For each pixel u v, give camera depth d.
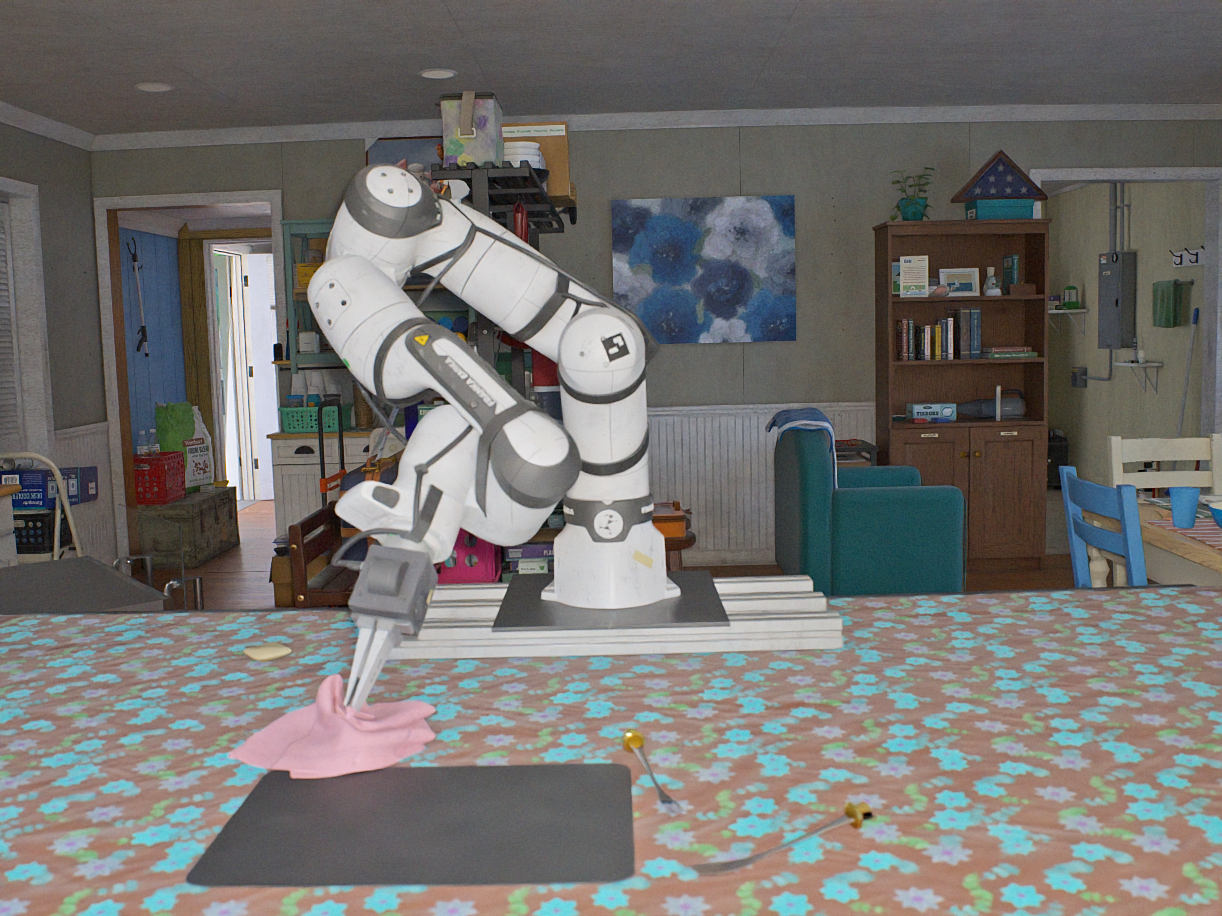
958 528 4.619
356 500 1.157
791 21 4.035
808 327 5.871
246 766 1.045
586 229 5.838
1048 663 1.291
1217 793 0.916
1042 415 5.587
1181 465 6.682
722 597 1.501
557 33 4.129
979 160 5.761
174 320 7.077
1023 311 5.799
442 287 5.535
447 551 1.201
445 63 4.541
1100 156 5.746
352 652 1.421
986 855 0.829
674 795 0.959
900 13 3.946
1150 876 0.783
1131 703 1.144
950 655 1.337
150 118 5.418
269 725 1.128
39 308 5.281
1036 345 5.644
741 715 1.154
